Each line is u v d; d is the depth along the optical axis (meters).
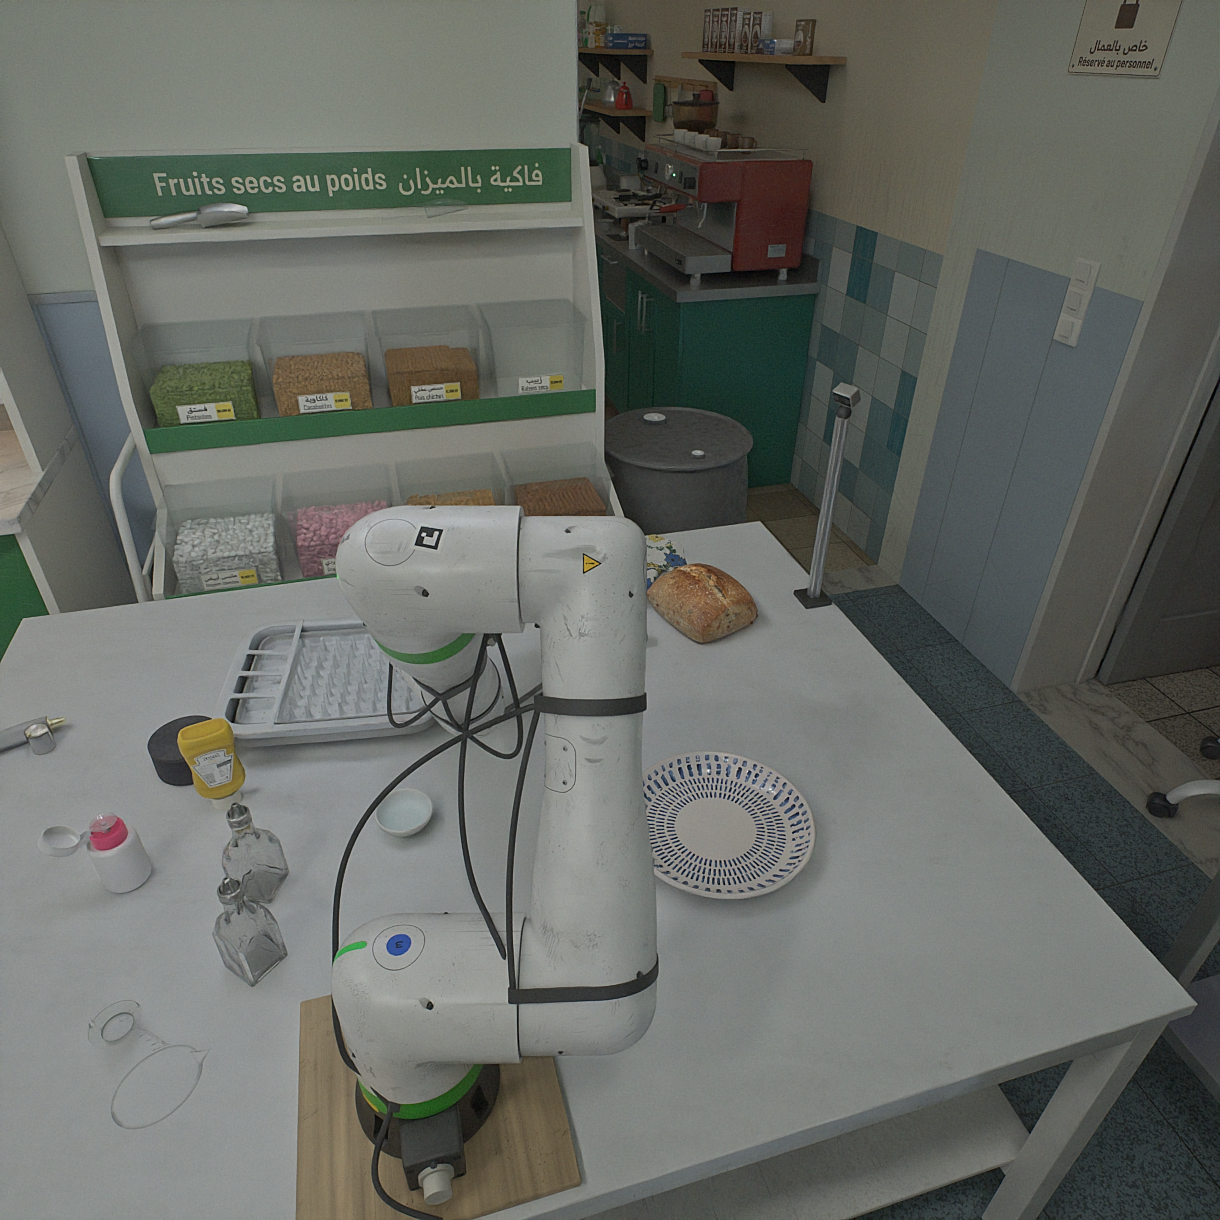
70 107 1.792
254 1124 0.911
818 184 3.351
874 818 1.279
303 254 2.049
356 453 2.112
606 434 2.534
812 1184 1.315
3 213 1.858
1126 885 2.076
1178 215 1.921
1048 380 2.362
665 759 1.330
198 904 1.141
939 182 2.672
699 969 1.068
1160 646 2.676
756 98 3.733
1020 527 2.552
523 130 2.050
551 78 2.008
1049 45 2.192
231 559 1.936
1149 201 1.985
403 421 2.094
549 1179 0.858
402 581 0.763
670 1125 0.914
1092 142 2.111
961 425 2.742
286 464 2.079
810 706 1.494
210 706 1.479
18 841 1.228
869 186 3.029
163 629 1.669
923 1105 0.995
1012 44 2.309
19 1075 0.952
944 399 2.804
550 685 0.799
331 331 2.161
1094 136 2.103
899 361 3.011
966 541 2.803
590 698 0.780
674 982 1.053
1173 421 2.237
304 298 2.102
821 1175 1.326
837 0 3.050
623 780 0.793
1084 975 1.066
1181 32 1.852
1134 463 2.280
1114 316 2.124
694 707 1.489
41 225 1.888
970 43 2.457
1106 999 1.040
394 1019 0.765
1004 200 2.420
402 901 1.148
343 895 1.156
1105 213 2.105
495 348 2.300
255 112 1.885
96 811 1.276
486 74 1.967
